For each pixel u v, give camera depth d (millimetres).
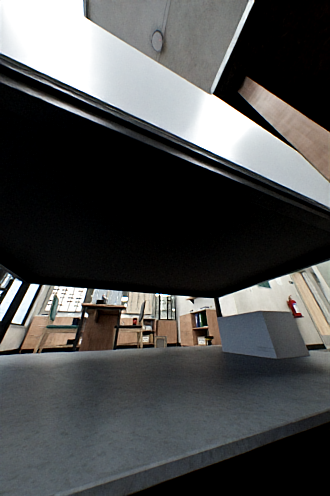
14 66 255
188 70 1399
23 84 255
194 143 375
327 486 345
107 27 1197
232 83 247
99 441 147
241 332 774
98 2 1107
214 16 1163
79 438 152
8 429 169
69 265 937
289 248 789
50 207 514
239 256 863
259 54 222
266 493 332
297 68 234
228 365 488
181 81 783
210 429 163
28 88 254
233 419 181
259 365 480
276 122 167
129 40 1252
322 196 623
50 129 321
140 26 1196
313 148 127
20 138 334
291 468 392
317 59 227
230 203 510
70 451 135
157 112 390
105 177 420
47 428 169
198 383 315
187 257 864
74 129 289
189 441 145
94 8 1127
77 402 234
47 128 319
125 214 549
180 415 192
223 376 364
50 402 236
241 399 235
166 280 1224
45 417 192
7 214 540
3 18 329
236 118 835
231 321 850
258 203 460
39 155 366
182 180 431
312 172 860
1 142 341
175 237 684
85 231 635
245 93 231
